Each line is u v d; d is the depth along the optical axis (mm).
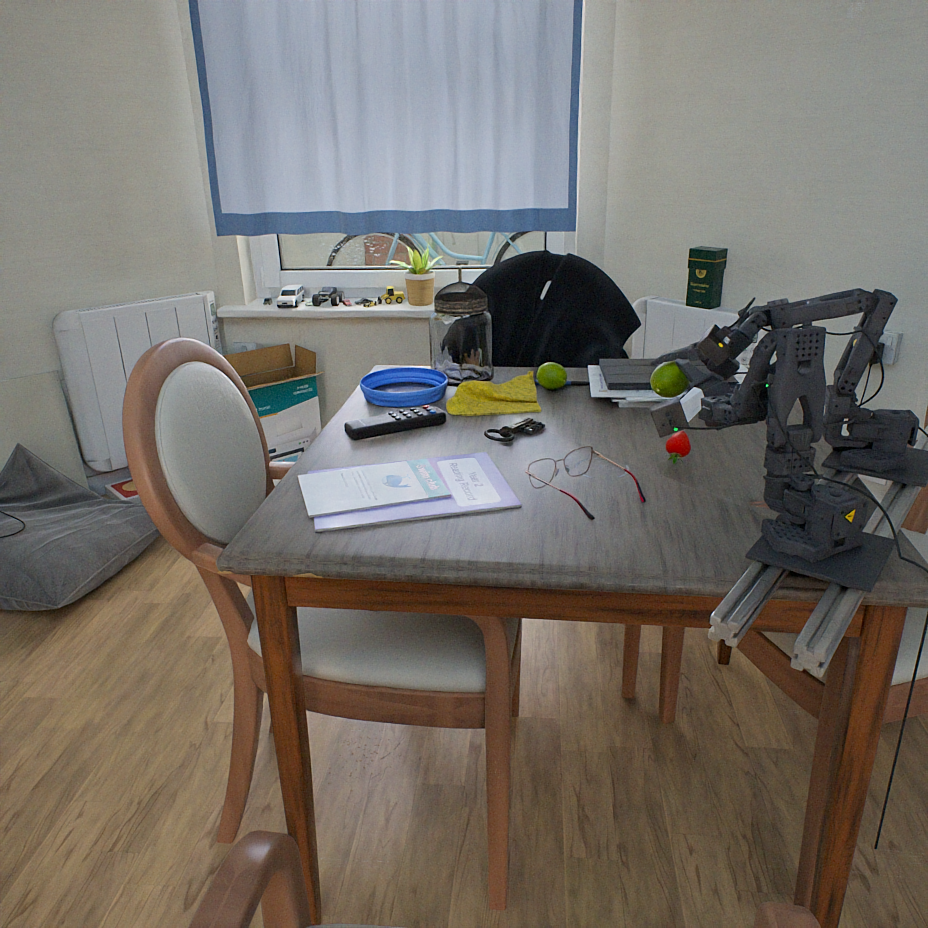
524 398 1586
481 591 1079
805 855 1354
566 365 2114
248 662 1393
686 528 1099
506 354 2119
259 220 2902
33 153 2607
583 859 1502
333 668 1283
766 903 730
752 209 2457
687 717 1848
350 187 2805
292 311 3048
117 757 1777
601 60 2697
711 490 1208
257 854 765
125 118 2749
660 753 1745
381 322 3114
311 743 1798
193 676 2029
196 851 1542
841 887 1186
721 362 1124
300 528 1126
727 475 1257
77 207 2731
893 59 2067
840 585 902
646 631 2158
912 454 1224
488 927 1382
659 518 1128
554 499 1192
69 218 2725
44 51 2551
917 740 1769
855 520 931
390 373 1735
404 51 2637
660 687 1817
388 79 2705
